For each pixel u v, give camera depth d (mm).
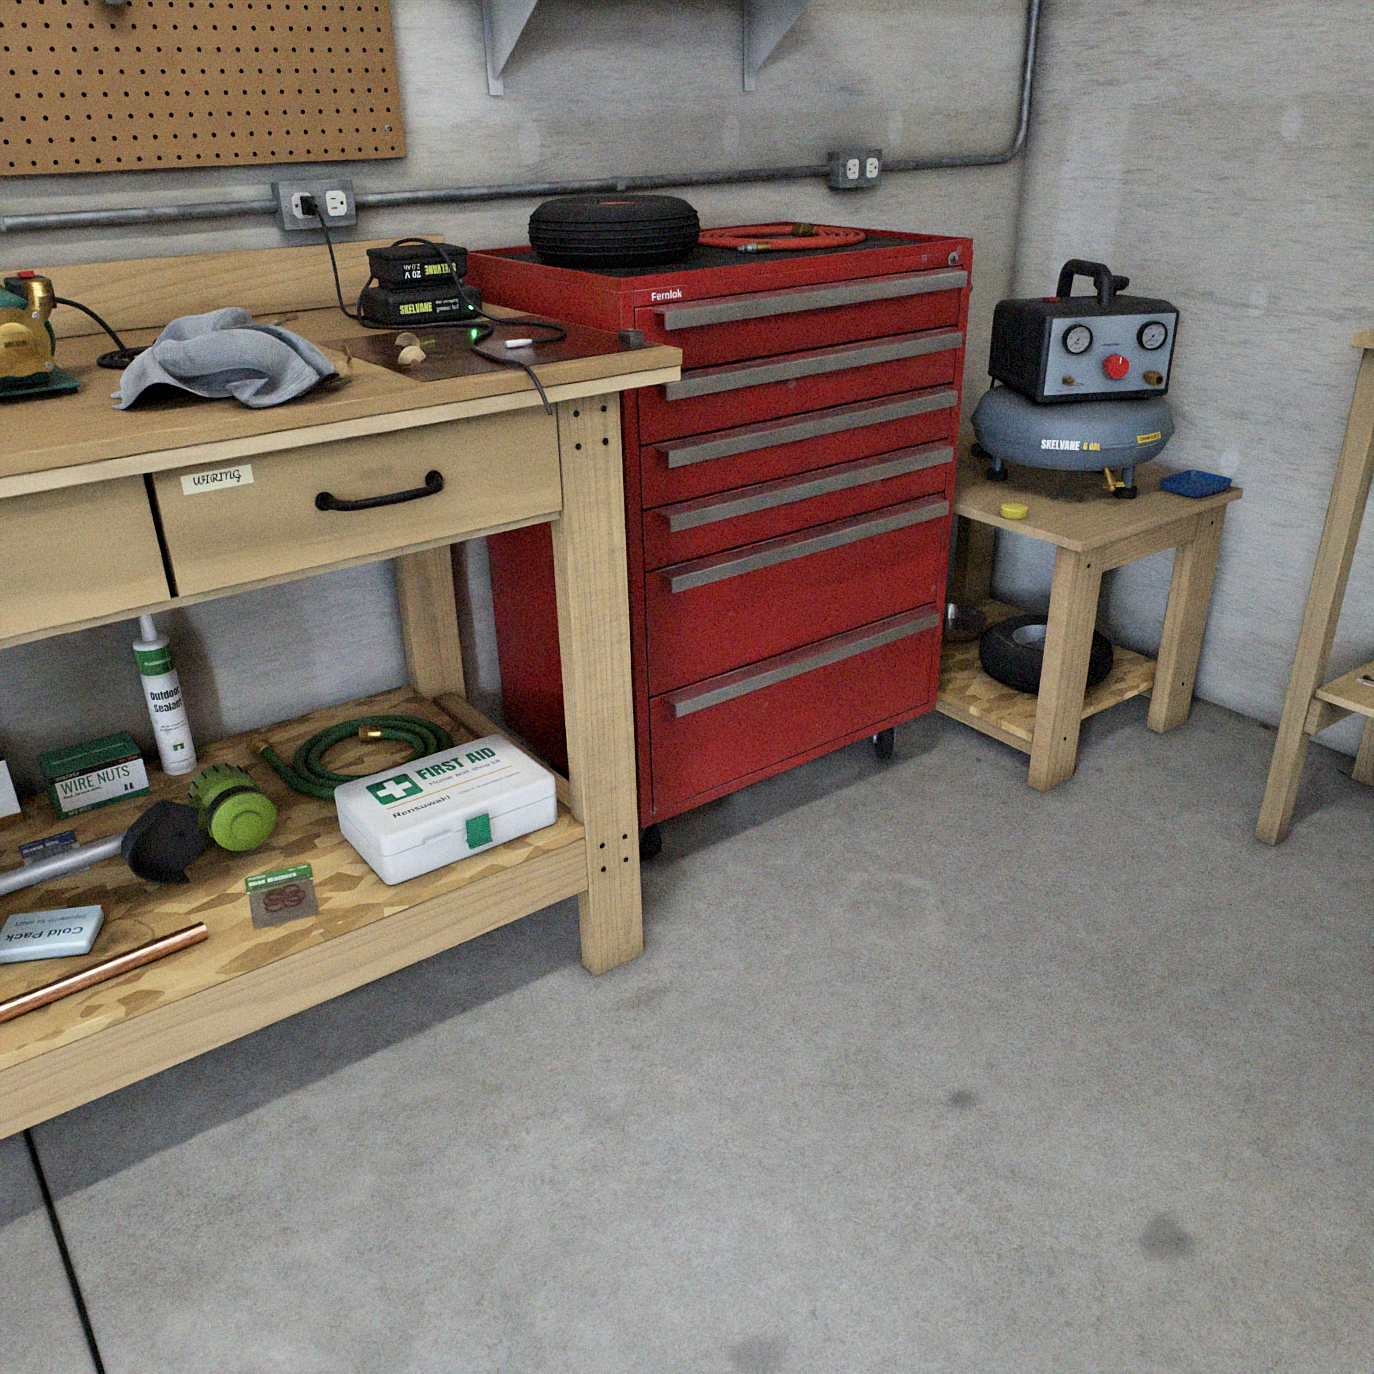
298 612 1946
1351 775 2273
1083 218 2488
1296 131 2105
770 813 2195
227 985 1425
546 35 1858
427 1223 1405
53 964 1426
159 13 1527
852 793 2252
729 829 2150
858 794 2249
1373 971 1769
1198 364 2372
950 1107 1549
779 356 1758
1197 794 2223
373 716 1954
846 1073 1606
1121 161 2386
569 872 1689
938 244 1867
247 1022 1460
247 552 1256
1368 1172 1442
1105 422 2083
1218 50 2175
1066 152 2478
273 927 1482
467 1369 1241
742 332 1702
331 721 1978
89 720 1808
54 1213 1435
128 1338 1281
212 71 1584
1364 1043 1637
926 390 1964
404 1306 1308
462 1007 1740
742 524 1828
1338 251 2104
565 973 1803
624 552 1550
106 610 1192
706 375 1656
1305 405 2224
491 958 1839
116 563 1182
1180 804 2193
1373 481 2163
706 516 1736
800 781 2296
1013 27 2416
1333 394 2178
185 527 1209
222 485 1216
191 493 1201
